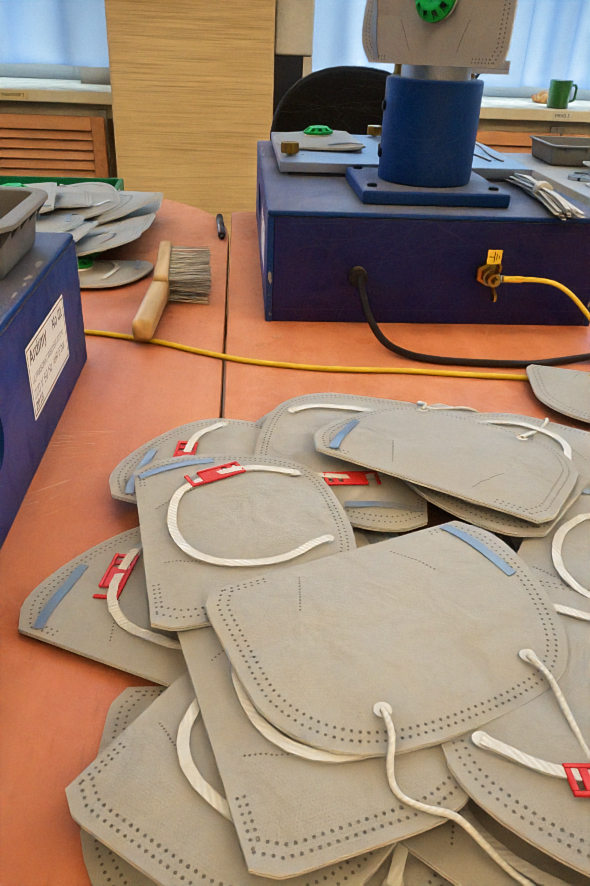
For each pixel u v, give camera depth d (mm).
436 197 732
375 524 415
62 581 379
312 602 325
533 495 408
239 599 329
